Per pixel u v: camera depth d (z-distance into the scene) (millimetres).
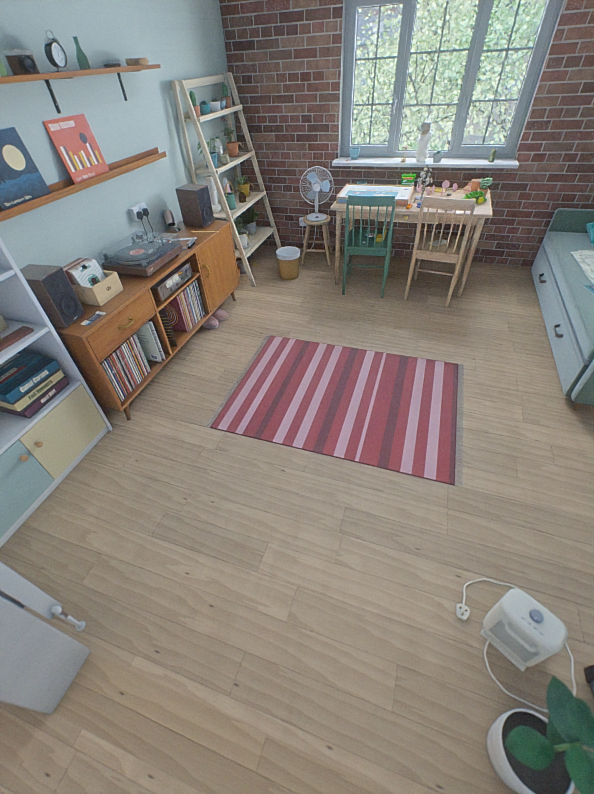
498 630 1403
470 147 3361
